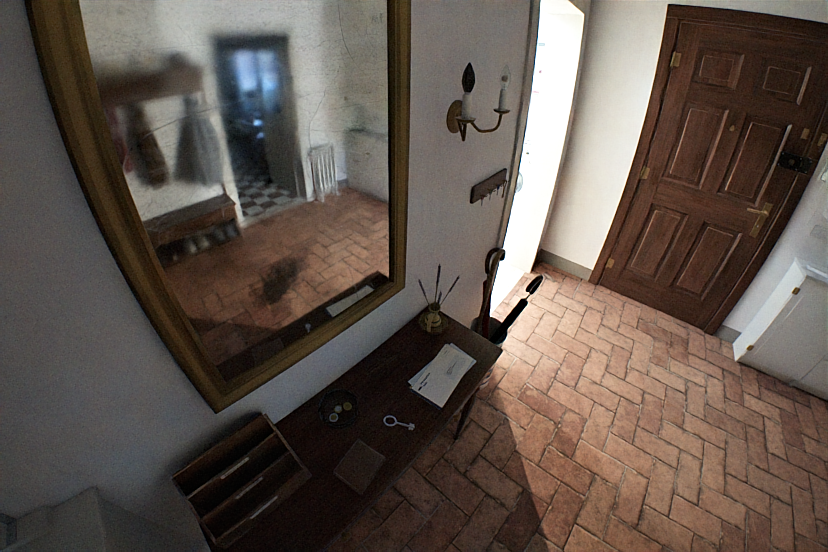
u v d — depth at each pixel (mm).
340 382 858
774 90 1072
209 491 481
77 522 312
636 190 1861
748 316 1423
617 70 1709
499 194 1338
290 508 532
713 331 1614
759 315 1342
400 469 625
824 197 982
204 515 434
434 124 810
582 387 1493
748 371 1308
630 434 1188
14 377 273
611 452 1130
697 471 927
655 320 1860
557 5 1414
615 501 926
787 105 1038
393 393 824
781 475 747
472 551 854
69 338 329
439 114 812
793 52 938
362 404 792
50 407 315
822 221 1008
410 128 744
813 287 989
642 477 985
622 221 1984
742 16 1064
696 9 1228
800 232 1114
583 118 1993
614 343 1739
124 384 407
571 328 1906
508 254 2583
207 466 519
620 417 1284
